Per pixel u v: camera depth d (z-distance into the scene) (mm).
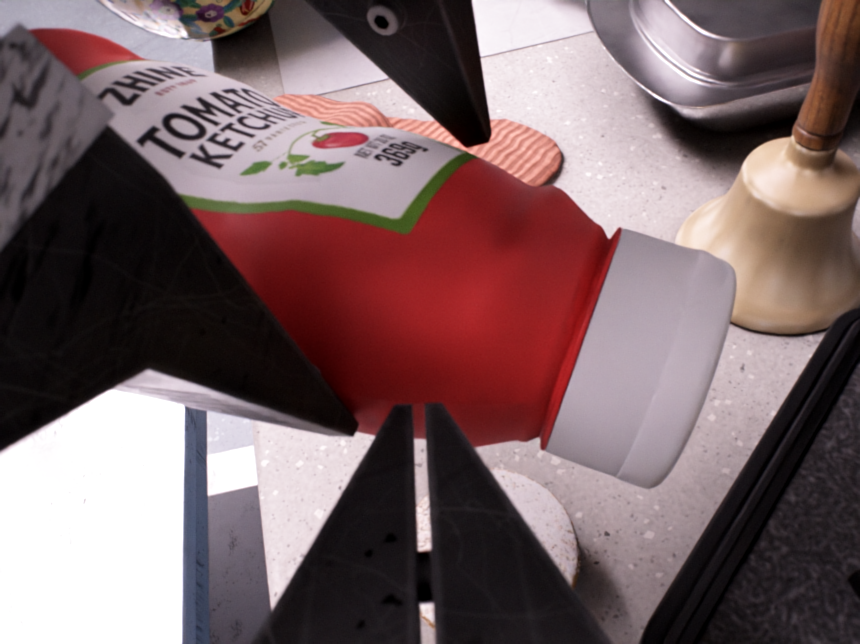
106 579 358
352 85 443
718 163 376
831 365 217
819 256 296
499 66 442
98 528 374
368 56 146
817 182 281
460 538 78
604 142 393
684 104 341
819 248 293
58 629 345
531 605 70
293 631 68
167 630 340
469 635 67
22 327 68
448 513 81
